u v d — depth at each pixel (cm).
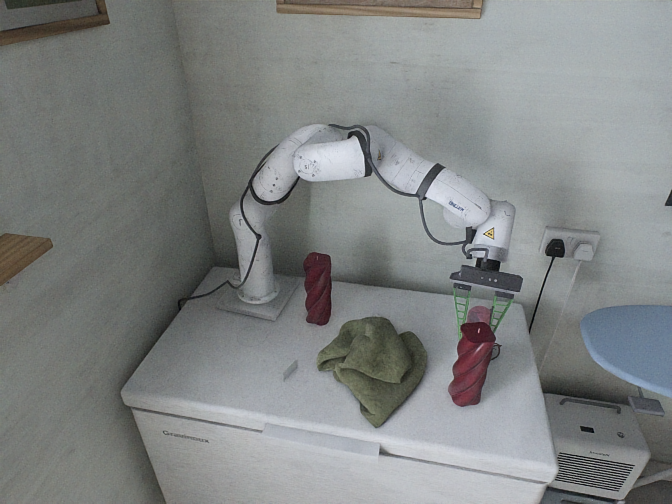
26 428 87.4
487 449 95.7
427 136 125.4
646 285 136.6
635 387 158.1
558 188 126.1
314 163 96.7
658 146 115.3
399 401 103.5
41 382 89.9
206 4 118.3
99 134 98.2
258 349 119.6
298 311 132.4
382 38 114.4
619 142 116.6
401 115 123.8
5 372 81.3
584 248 128.8
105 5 93.5
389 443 98.0
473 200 93.8
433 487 104.1
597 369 157.1
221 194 148.8
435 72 116.3
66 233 92.0
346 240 148.9
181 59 127.0
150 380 110.7
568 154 120.7
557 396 155.8
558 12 104.3
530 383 110.5
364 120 126.5
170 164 127.4
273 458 110.6
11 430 84.0
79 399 101.2
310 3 112.4
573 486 152.0
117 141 104.3
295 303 135.4
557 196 127.3
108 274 106.3
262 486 118.7
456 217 97.6
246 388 108.8
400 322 128.7
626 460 140.4
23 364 85.1
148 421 112.7
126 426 120.3
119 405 116.2
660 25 101.9
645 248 130.4
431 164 97.9
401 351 111.0
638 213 125.4
